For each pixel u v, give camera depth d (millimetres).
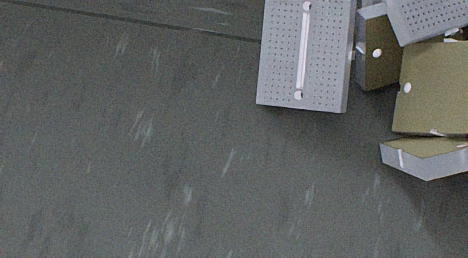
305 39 413
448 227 389
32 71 435
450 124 378
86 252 382
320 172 404
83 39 446
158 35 447
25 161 407
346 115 421
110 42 445
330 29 404
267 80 415
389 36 412
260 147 411
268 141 413
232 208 394
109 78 432
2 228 388
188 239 386
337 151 410
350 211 393
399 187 400
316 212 393
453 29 401
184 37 446
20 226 388
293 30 410
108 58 439
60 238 385
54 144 412
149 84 431
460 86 378
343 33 402
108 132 415
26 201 395
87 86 430
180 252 382
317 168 405
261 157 408
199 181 401
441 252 382
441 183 401
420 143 387
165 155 409
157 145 412
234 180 402
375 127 418
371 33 407
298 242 385
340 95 404
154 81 432
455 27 401
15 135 414
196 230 388
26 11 456
